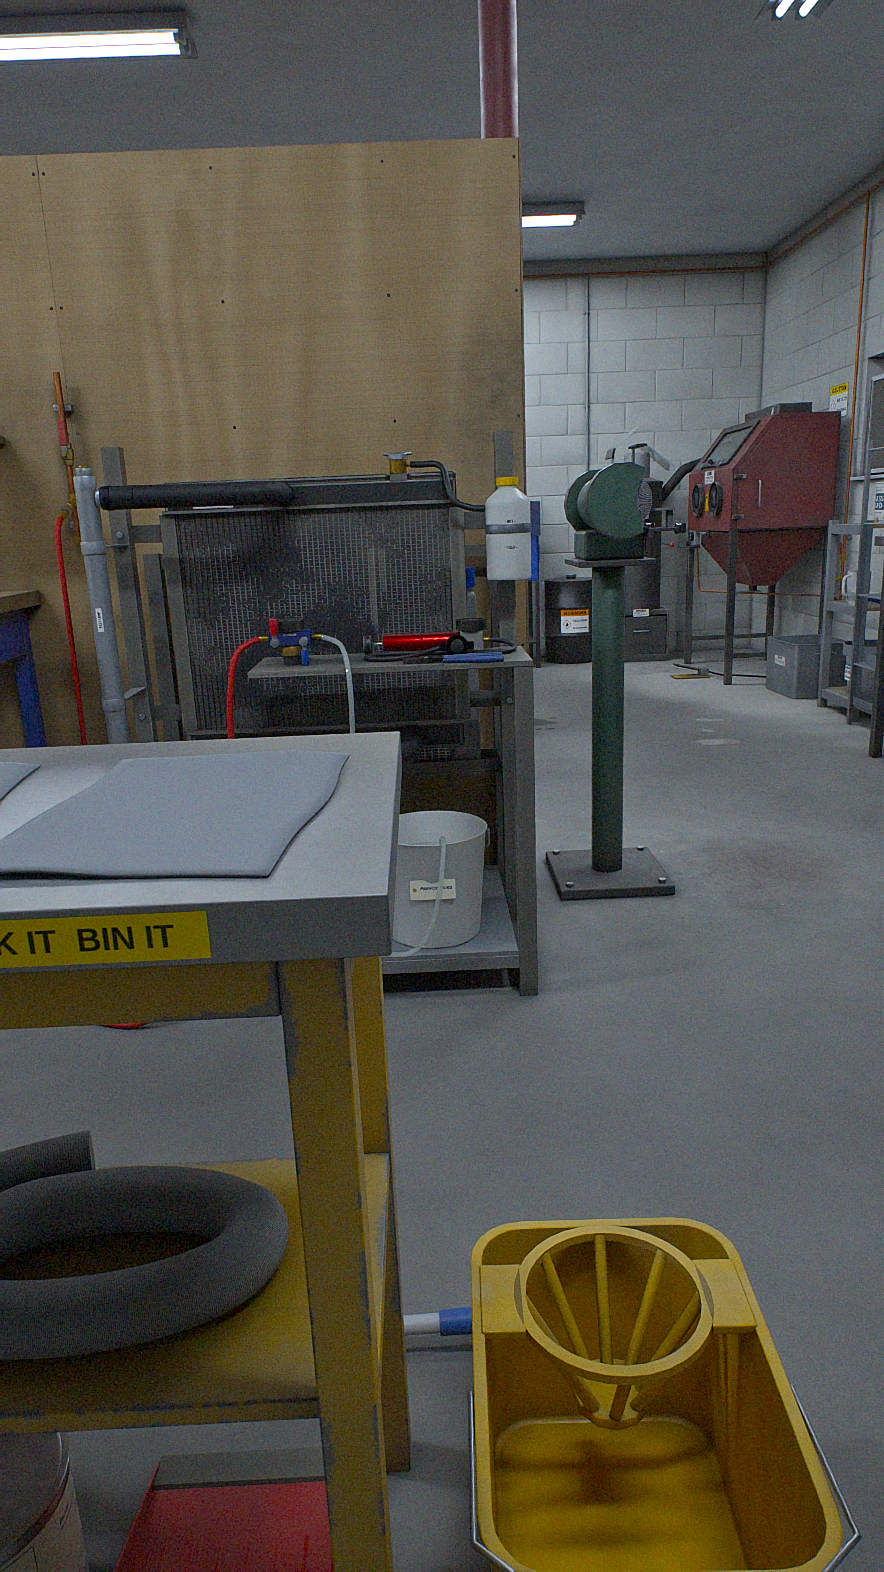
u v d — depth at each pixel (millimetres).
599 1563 998
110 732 2134
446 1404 1192
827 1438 1128
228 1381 735
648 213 5712
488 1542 761
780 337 6539
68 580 2573
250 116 4130
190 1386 733
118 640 2618
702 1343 932
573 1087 1839
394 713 2357
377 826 656
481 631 2136
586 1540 1021
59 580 2573
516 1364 1139
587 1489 1075
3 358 2426
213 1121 1780
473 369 2460
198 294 2398
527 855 2107
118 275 2383
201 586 2265
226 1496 1085
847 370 5561
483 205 2362
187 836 642
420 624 2301
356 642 2310
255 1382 734
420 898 2166
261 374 2451
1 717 2666
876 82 4053
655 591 6902
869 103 4265
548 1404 1155
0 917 535
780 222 6007
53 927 537
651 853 2987
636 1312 1122
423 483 2207
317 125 4252
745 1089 1810
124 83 3777
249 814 684
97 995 582
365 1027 958
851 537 5607
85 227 2353
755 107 4256
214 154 2319
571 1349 1135
